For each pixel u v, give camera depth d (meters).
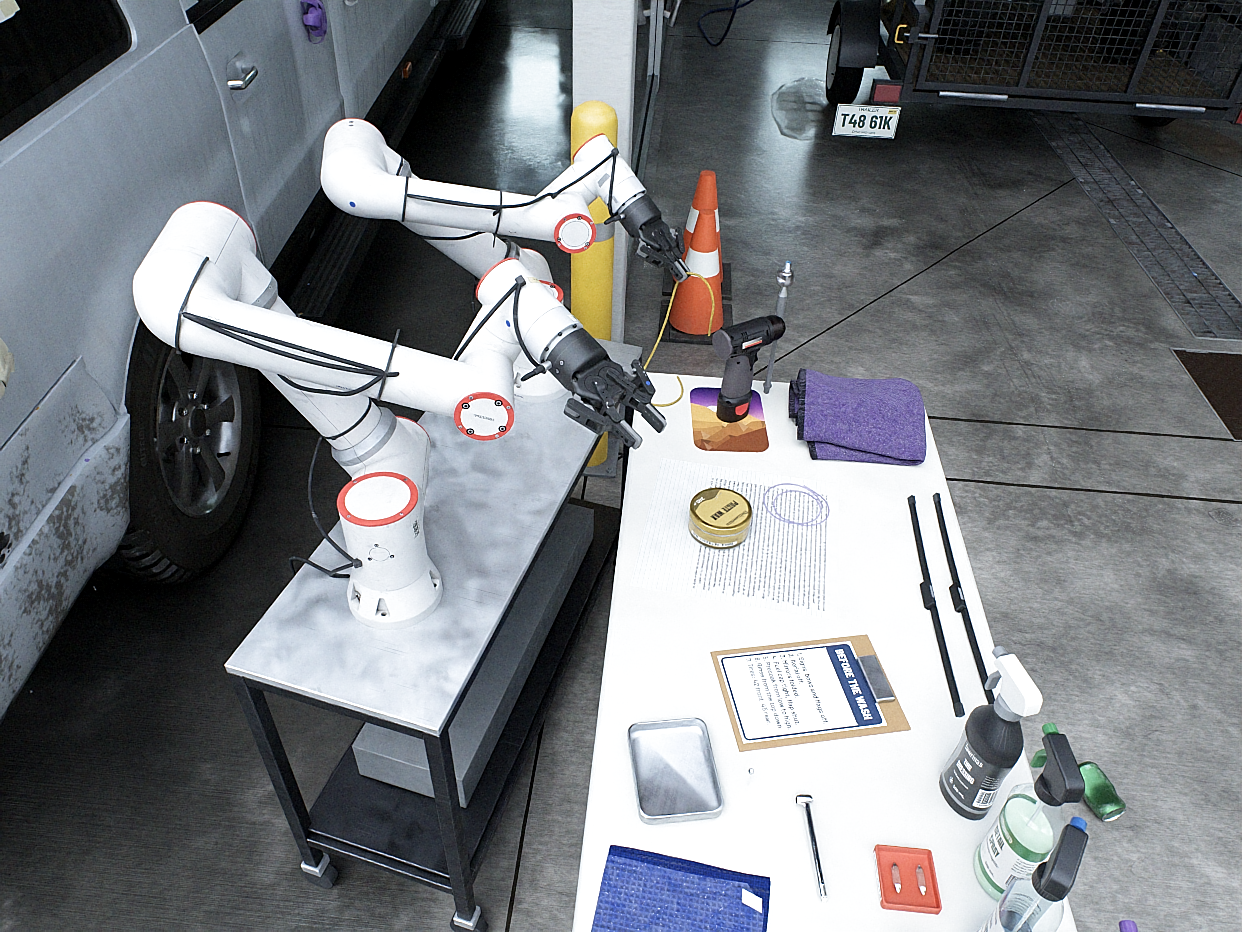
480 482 1.677
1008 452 2.942
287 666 1.350
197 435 2.270
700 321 3.361
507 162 4.619
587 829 1.151
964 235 4.147
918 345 3.418
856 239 4.079
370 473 1.368
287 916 1.766
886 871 1.116
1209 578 2.539
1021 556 2.582
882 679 1.322
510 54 5.990
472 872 1.640
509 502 1.638
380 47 3.747
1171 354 3.432
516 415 1.835
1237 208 4.476
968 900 1.095
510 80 5.591
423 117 5.066
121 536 1.831
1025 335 3.499
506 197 1.638
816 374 1.820
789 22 6.805
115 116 1.816
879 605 1.449
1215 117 4.323
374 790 1.737
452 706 1.315
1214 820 1.981
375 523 1.287
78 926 1.740
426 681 1.338
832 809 1.179
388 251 3.852
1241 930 1.803
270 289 1.235
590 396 1.185
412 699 1.313
